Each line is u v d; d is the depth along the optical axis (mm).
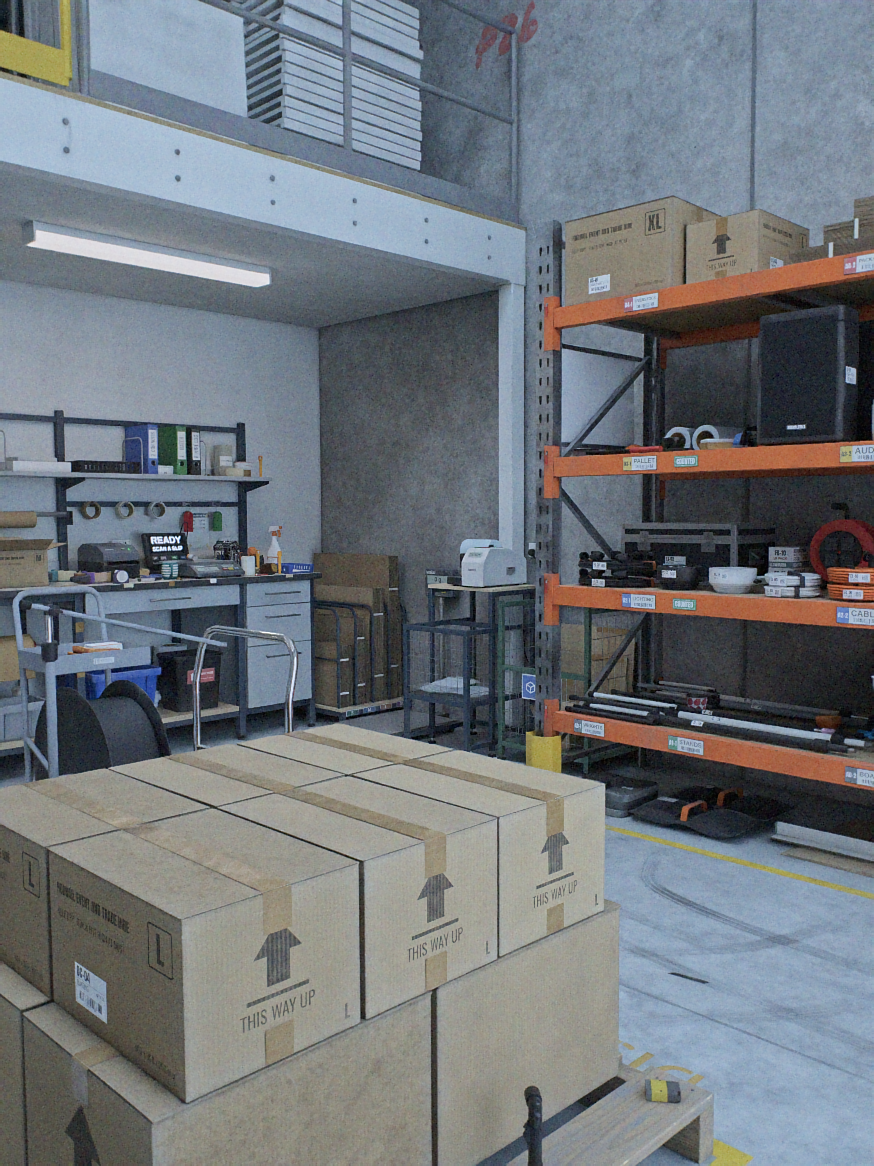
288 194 4353
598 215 4052
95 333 5653
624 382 4678
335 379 6642
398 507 6276
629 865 3589
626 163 4981
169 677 5440
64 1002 1586
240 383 6331
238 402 6327
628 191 4981
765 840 3852
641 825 4045
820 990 2646
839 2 4209
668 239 3845
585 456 4115
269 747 2278
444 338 5921
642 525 4427
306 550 6749
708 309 4137
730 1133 2040
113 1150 1379
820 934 2995
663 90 4814
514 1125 1816
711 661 4791
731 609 3688
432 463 6045
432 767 2087
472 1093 1735
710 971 2759
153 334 5901
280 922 1428
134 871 1492
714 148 4643
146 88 3884
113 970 1462
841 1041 2391
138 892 1410
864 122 4162
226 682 5741
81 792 1917
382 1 5187
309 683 5889
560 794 1885
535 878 1827
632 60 4926
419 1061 1638
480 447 5765
